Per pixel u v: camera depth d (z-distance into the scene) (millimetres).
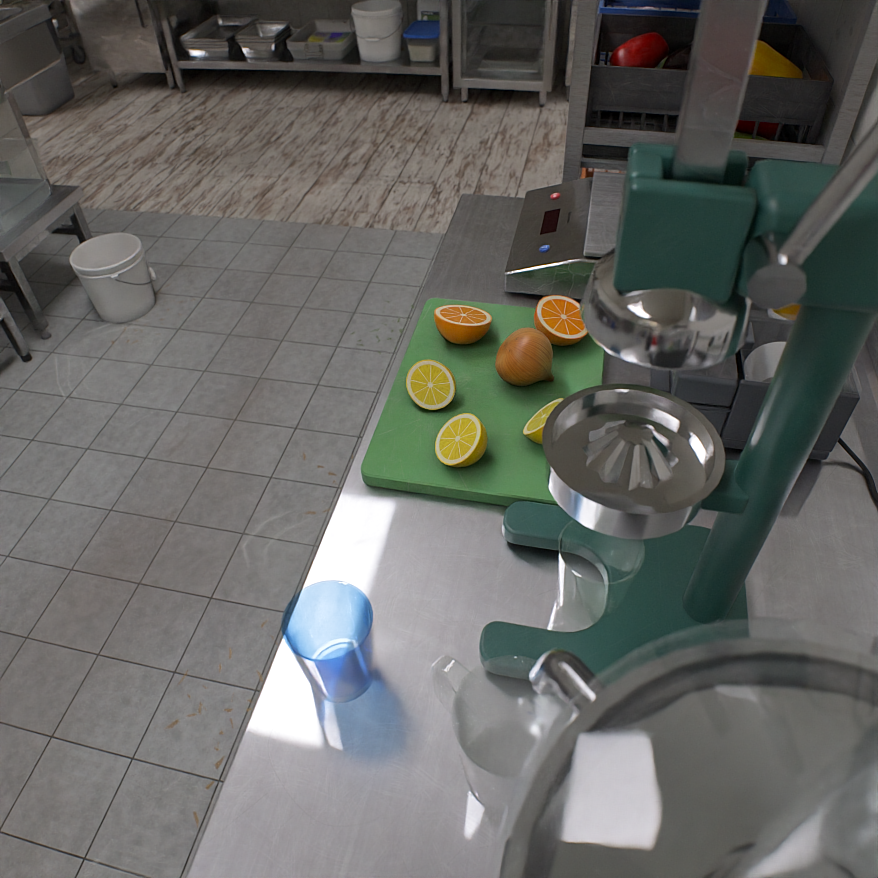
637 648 613
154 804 1365
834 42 1254
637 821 283
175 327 2490
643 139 1179
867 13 983
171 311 2561
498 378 887
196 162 3477
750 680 326
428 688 625
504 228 1190
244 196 3189
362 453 831
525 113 3781
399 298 2569
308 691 626
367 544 738
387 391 907
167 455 2045
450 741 591
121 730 1473
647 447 501
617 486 503
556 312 917
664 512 470
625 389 558
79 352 2408
